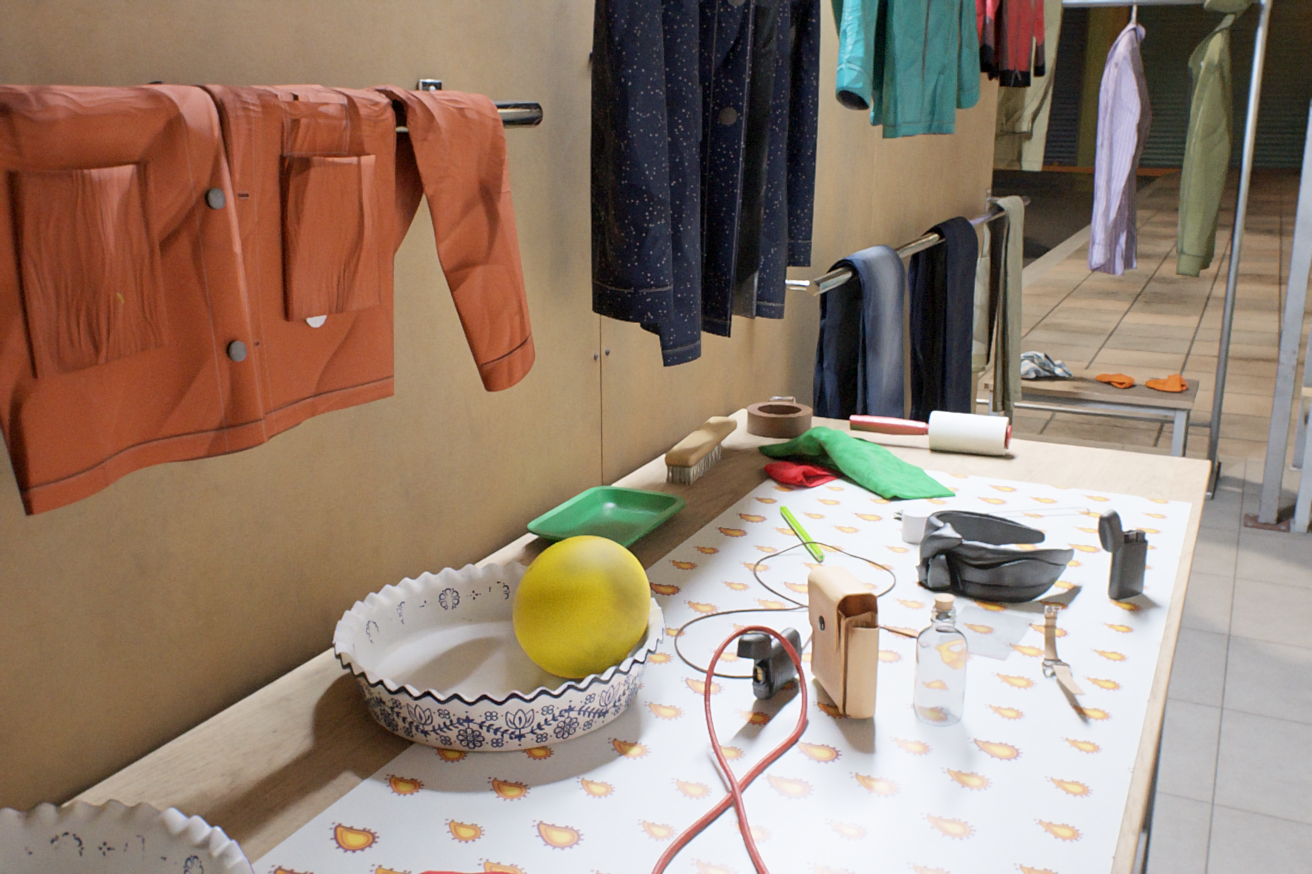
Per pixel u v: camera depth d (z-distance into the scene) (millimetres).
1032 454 1727
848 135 2352
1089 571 1300
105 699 914
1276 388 3578
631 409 1647
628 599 1004
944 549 1242
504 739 937
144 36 880
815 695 1032
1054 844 827
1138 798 883
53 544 859
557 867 803
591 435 1554
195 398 791
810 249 1738
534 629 1001
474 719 925
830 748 949
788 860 810
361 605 1070
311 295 880
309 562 1101
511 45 1298
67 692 883
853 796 884
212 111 780
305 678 1065
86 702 899
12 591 834
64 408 703
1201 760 2382
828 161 2263
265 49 986
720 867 802
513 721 929
